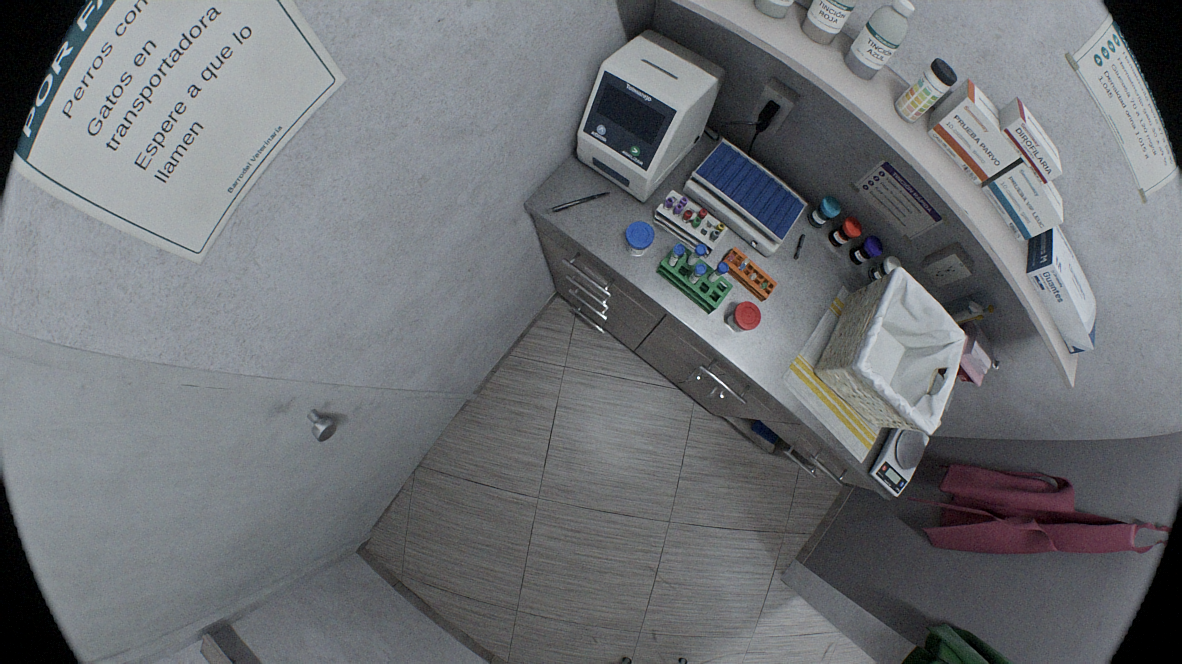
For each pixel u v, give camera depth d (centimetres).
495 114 57.2
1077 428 50.2
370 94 34.9
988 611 52.2
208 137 20.6
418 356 93.8
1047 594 35.7
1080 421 48.3
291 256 40.1
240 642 61.4
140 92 11.2
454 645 138.1
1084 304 31.5
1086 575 25.2
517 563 157.0
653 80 63.0
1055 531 42.0
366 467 110.5
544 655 148.9
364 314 62.9
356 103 34.2
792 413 80.1
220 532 51.8
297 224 38.0
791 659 146.7
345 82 30.8
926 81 34.1
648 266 84.7
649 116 66.6
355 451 96.5
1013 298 54.8
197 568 46.3
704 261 85.0
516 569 156.5
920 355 71.9
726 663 147.5
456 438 165.8
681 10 63.9
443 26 35.6
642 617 152.8
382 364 79.6
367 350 70.7
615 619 152.7
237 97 20.9
